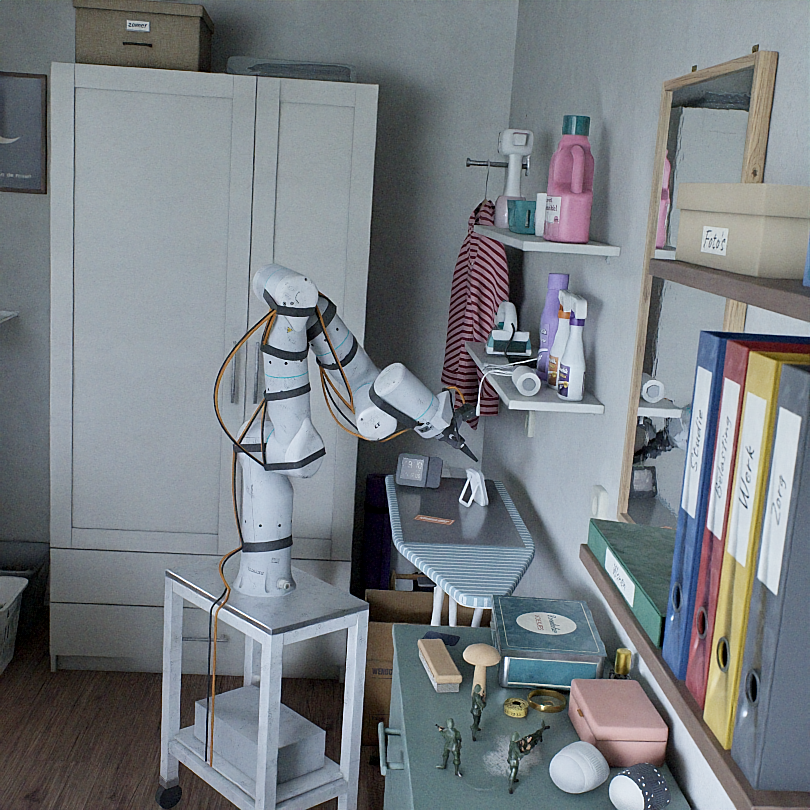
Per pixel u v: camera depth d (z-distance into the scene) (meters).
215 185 3.453
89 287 3.495
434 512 2.901
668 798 1.640
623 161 2.347
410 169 4.068
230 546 3.679
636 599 1.151
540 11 3.495
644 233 2.154
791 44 1.482
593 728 1.781
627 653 1.969
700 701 0.953
